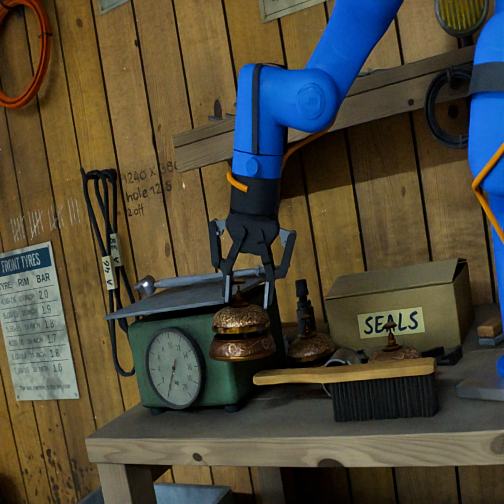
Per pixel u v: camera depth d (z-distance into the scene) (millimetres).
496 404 853
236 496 1812
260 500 1772
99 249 1923
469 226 1388
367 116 1237
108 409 2007
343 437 885
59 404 2116
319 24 1487
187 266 1775
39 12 1860
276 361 1214
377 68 1437
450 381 982
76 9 1834
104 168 1867
